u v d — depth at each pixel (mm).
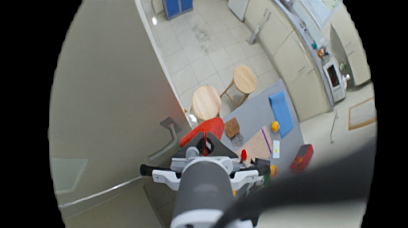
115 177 434
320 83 823
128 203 777
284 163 725
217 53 1565
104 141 151
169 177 107
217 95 1014
